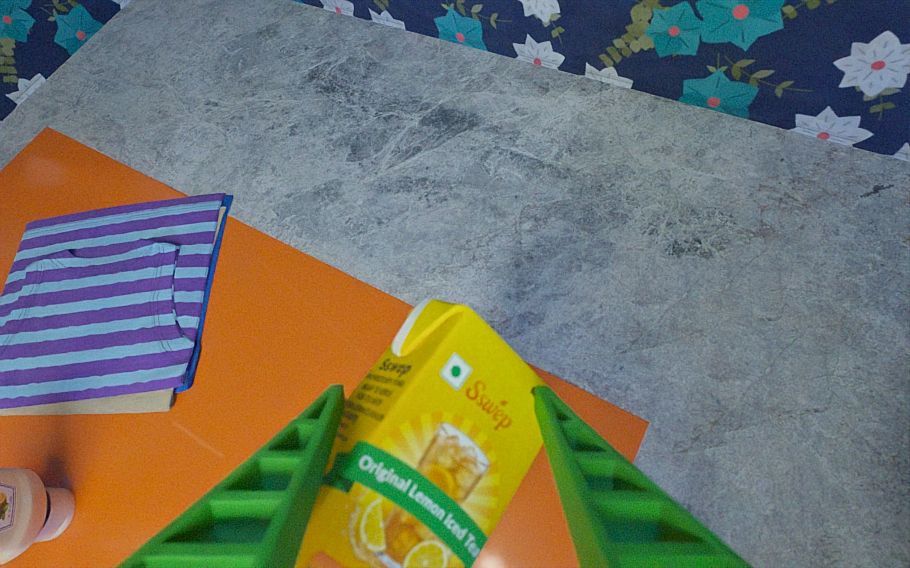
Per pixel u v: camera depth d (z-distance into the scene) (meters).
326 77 0.593
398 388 0.139
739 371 0.375
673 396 0.375
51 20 0.663
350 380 0.421
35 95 0.673
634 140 0.482
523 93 0.531
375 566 0.125
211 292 0.484
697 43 0.432
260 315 0.463
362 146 0.536
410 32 0.604
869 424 0.346
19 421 0.456
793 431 0.352
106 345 0.461
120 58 0.678
